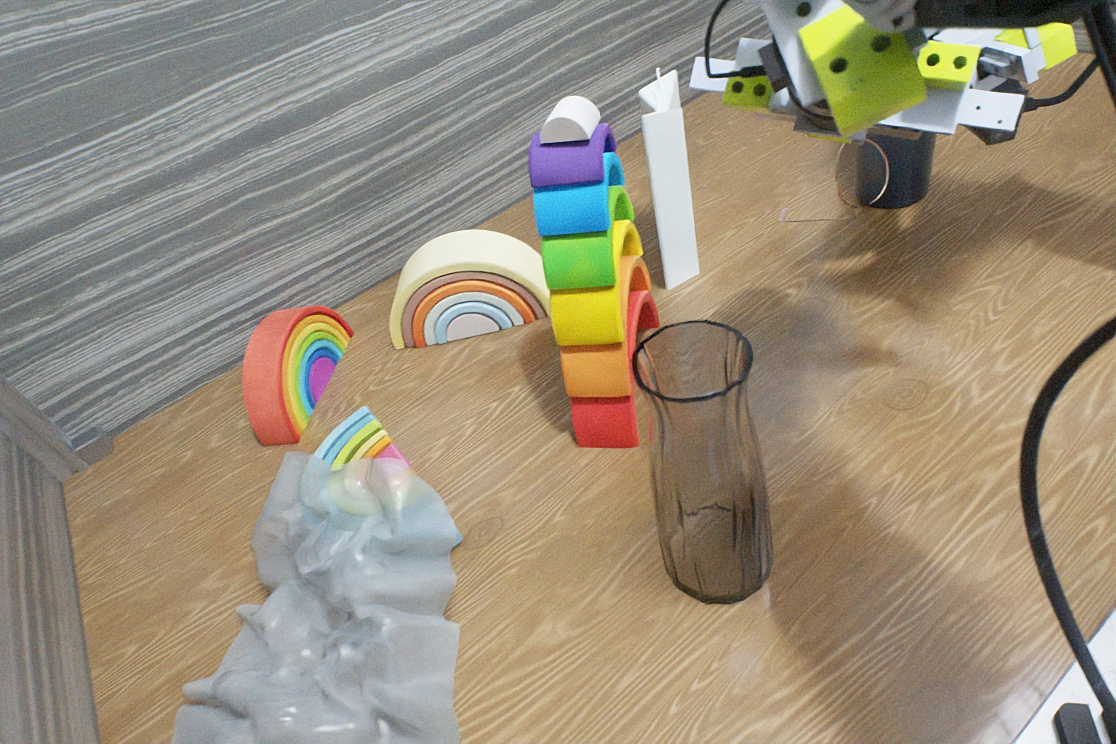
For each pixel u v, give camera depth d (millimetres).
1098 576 429
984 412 539
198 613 573
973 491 491
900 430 544
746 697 425
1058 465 491
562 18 900
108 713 522
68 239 678
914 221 740
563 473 593
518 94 910
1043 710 376
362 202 845
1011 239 682
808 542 492
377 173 840
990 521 472
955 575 450
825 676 423
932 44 380
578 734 432
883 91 286
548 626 491
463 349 759
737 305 705
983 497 486
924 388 570
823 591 463
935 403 556
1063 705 367
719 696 429
